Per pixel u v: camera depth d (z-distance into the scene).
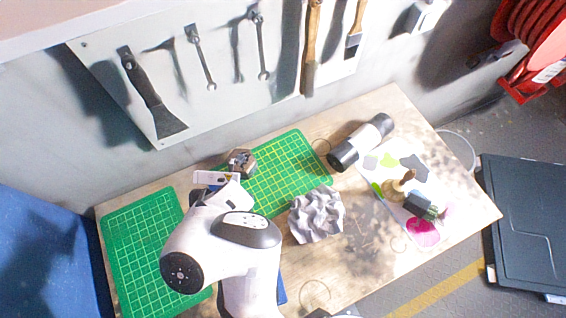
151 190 0.905
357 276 0.792
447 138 1.492
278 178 0.917
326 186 0.868
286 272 0.798
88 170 0.734
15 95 0.482
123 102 0.577
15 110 0.505
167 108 0.594
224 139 0.901
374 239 0.835
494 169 1.761
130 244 0.830
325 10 0.611
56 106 0.537
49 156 0.633
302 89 0.763
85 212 0.895
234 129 0.880
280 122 0.970
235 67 0.635
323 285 0.782
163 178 0.923
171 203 0.883
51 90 0.505
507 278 1.492
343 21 0.664
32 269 0.615
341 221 0.817
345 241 0.833
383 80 1.046
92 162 0.715
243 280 0.423
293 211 0.841
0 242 0.564
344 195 0.894
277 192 0.897
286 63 0.700
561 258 1.527
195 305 0.762
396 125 1.004
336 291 0.776
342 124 1.008
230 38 0.563
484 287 1.568
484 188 1.734
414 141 0.976
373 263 0.806
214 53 0.577
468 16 0.932
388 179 0.905
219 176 0.562
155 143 0.733
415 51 0.972
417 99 1.367
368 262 0.807
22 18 0.245
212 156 0.958
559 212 1.638
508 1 0.830
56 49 0.451
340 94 0.992
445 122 1.990
